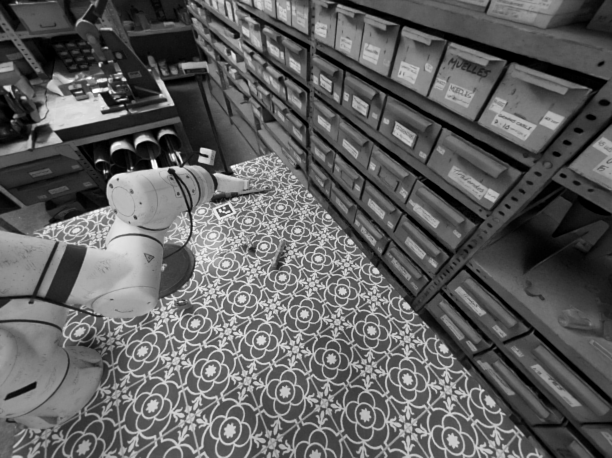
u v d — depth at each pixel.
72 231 1.068
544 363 0.644
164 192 0.471
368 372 0.753
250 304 0.879
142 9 3.271
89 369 0.702
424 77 0.651
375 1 0.708
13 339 0.542
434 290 0.957
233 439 0.650
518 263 0.752
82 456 0.624
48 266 0.375
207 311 0.861
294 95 1.309
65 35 1.746
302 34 1.069
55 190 1.384
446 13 0.565
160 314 0.851
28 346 0.566
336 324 0.841
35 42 1.869
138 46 3.493
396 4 0.658
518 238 0.813
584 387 0.598
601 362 0.584
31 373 0.558
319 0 0.846
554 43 0.437
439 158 0.712
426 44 0.590
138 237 0.502
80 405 0.674
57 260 0.386
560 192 0.822
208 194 0.593
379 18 0.695
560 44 0.432
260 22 1.453
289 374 0.746
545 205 0.872
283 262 0.991
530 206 0.667
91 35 1.145
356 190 1.146
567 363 0.735
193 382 0.728
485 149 0.749
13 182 1.267
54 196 1.402
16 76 1.446
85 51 1.750
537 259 0.763
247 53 1.604
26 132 1.250
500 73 0.507
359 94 0.891
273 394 0.713
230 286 0.921
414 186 0.817
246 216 1.141
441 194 0.908
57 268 0.383
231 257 1.001
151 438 0.648
